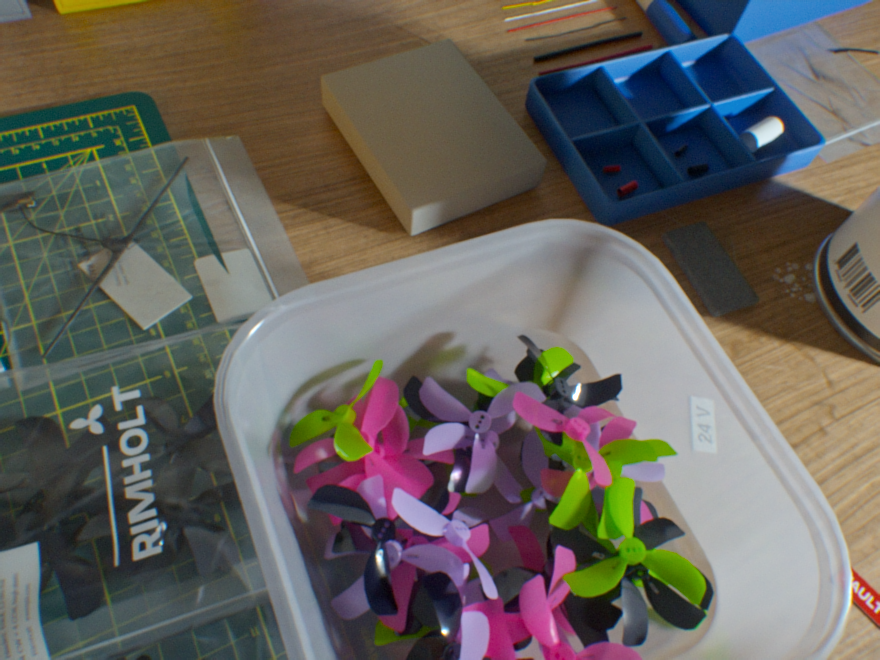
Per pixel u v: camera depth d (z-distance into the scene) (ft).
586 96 1.582
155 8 1.566
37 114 1.372
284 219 1.333
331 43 1.582
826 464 1.215
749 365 1.295
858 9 1.868
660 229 1.430
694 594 0.977
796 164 1.519
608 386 1.158
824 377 1.301
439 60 1.477
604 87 1.553
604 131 1.451
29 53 1.458
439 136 1.372
